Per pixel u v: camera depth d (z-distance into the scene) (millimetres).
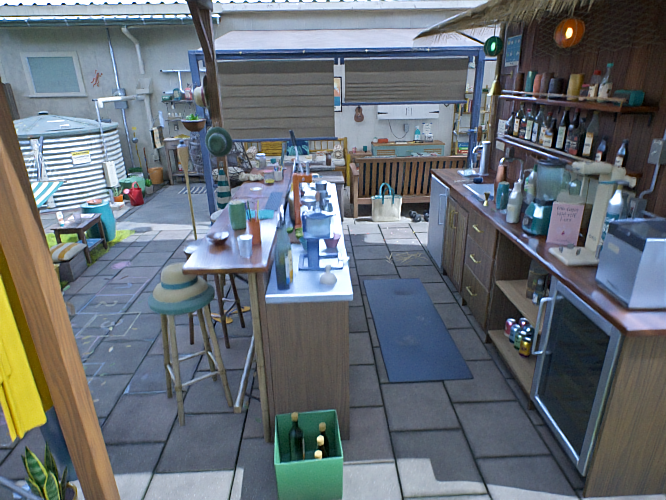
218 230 2301
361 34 6792
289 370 2124
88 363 2977
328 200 3125
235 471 2141
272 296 1969
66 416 1623
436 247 4304
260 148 8251
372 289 3929
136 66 7636
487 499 1975
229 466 2166
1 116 1264
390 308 3602
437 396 2614
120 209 6531
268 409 2221
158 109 7916
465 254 3441
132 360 3001
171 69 7677
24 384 1508
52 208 6440
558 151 2790
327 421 2176
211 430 2391
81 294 3951
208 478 2104
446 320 3421
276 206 2684
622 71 2463
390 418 2452
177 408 2555
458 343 3126
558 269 2107
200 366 2924
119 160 7207
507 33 3929
